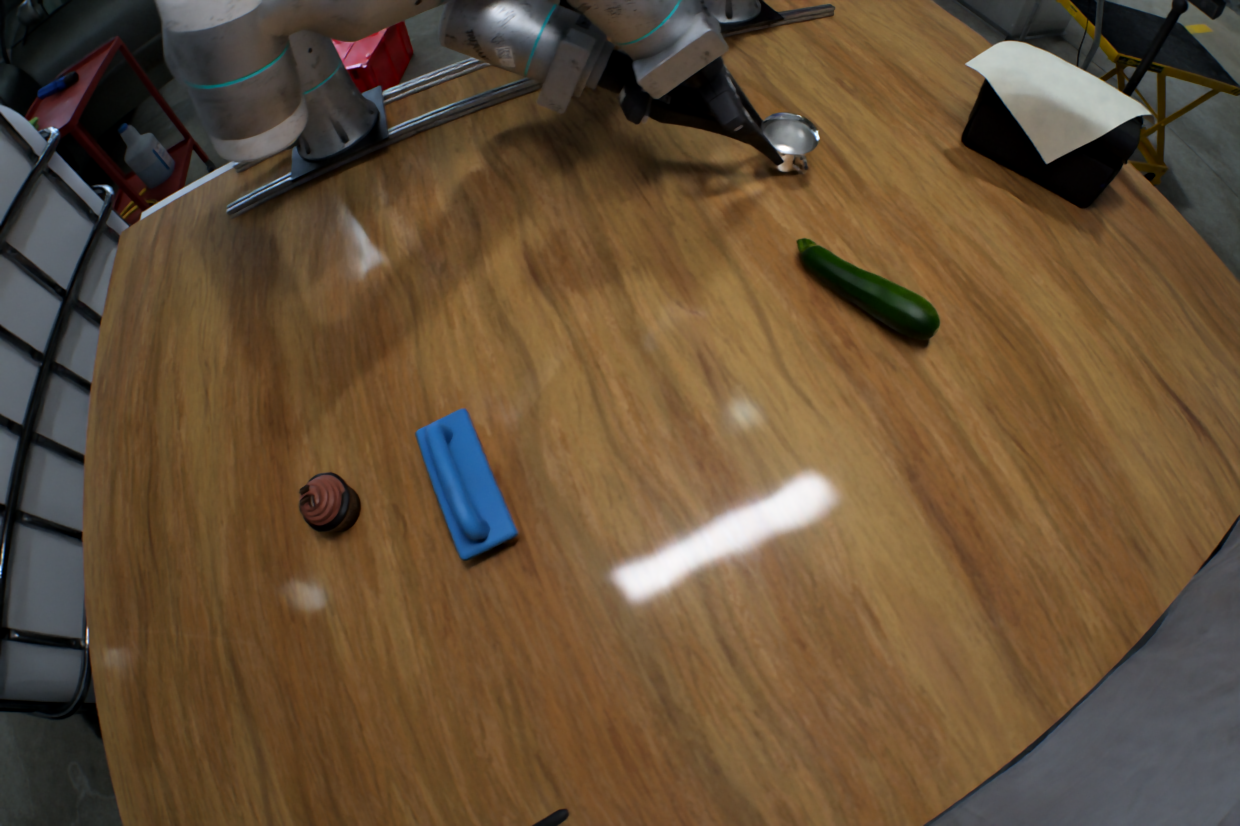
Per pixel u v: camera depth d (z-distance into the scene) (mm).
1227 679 269
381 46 2011
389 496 529
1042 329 632
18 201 599
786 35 963
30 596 509
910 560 498
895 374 603
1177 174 1977
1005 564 489
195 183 806
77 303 767
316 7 348
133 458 530
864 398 588
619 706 432
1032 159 733
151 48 1784
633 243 697
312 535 502
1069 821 255
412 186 761
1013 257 691
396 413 578
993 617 463
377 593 476
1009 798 332
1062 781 311
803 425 573
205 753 362
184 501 508
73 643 558
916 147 800
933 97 872
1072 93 627
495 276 673
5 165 577
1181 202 1880
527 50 563
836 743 411
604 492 538
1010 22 2395
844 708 428
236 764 363
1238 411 562
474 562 498
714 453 559
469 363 611
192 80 311
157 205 783
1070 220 731
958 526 513
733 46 938
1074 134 645
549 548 508
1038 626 453
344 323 639
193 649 420
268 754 376
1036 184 768
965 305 650
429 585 484
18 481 539
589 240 701
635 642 463
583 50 547
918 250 694
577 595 485
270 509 513
